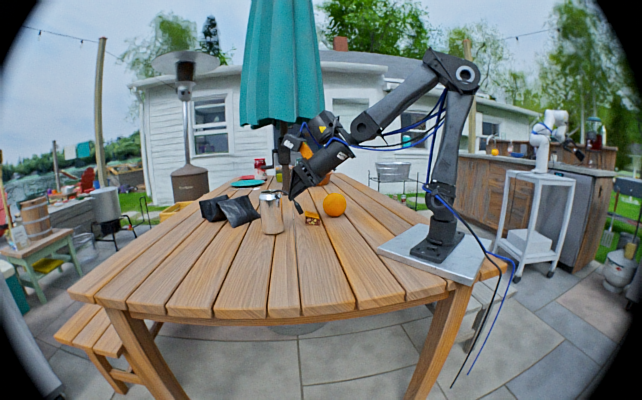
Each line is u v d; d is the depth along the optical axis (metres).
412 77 0.411
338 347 1.004
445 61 0.362
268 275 0.424
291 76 0.869
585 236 1.048
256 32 0.847
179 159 3.771
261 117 0.903
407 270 0.418
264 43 0.850
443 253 0.417
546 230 1.432
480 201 2.377
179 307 0.310
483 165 2.290
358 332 1.105
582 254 1.094
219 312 0.319
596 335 0.557
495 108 4.302
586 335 0.600
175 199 2.252
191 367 0.816
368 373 0.831
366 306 0.348
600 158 1.127
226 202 0.706
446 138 0.409
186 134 2.266
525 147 2.056
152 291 0.338
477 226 2.490
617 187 0.706
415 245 0.466
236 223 0.687
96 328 0.489
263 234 0.632
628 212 2.032
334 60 7.567
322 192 1.187
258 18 0.833
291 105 0.889
